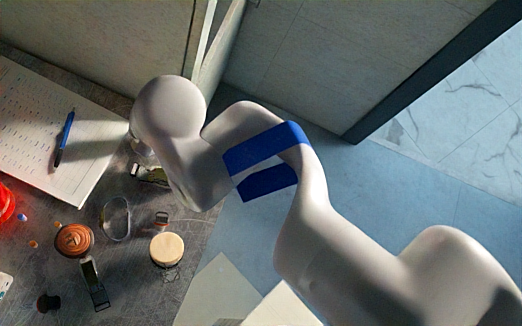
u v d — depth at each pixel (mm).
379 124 1879
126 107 957
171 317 859
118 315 838
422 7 1306
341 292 393
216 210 938
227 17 1085
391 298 377
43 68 939
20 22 848
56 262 840
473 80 2390
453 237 408
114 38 783
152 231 896
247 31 1666
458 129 2276
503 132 2337
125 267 865
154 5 663
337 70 1687
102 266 856
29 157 868
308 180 452
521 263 2136
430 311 370
